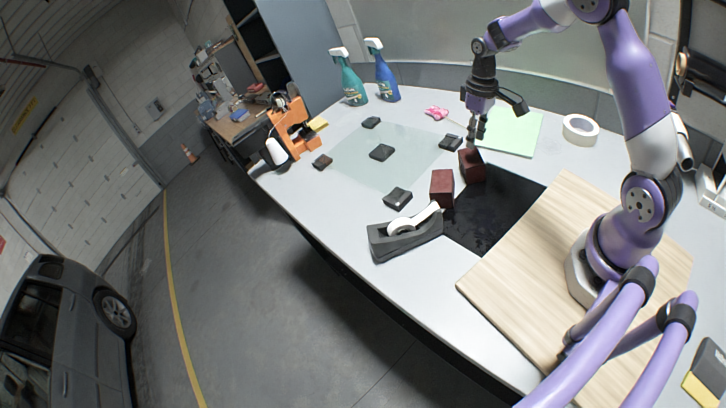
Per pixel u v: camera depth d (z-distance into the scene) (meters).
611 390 0.200
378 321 1.337
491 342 0.351
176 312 1.839
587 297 0.291
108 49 2.450
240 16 1.042
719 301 0.145
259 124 0.815
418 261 0.502
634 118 0.159
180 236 2.688
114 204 3.513
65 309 0.983
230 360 1.393
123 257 3.081
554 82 0.596
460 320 0.396
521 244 0.427
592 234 0.289
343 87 1.040
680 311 0.065
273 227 2.164
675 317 0.066
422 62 0.930
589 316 0.172
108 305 1.622
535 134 0.612
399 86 1.101
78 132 2.531
